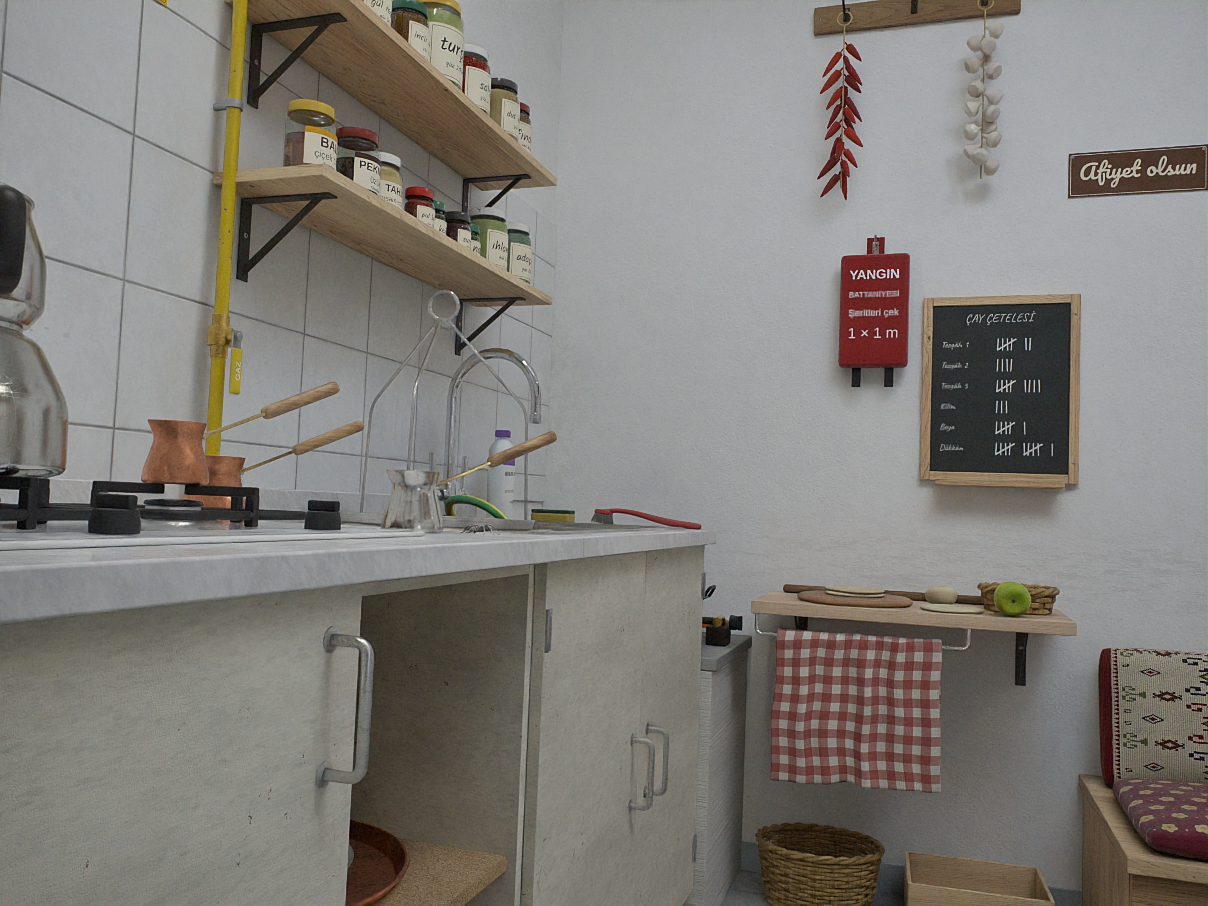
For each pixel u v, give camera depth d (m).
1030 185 2.421
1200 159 2.304
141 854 0.619
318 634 0.794
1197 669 2.149
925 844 2.398
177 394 1.414
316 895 0.799
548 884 1.299
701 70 2.708
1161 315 2.311
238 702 0.703
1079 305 2.352
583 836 1.428
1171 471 2.283
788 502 2.556
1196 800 1.860
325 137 1.476
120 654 0.599
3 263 0.748
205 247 1.462
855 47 2.579
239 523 1.129
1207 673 2.140
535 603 1.274
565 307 2.790
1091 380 2.349
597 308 2.759
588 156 2.798
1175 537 2.272
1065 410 2.350
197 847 0.666
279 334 1.632
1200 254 2.294
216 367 1.433
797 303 2.583
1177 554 2.268
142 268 1.347
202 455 1.066
